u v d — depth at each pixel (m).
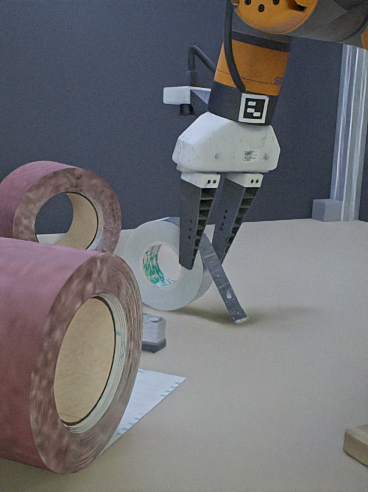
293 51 1.277
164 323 0.661
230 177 0.757
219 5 1.191
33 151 1.092
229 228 0.762
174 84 1.181
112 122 1.143
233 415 0.541
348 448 0.488
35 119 1.084
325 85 1.325
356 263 1.031
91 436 0.462
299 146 1.324
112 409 0.484
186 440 0.500
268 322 0.757
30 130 1.084
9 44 1.045
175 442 0.497
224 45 0.657
